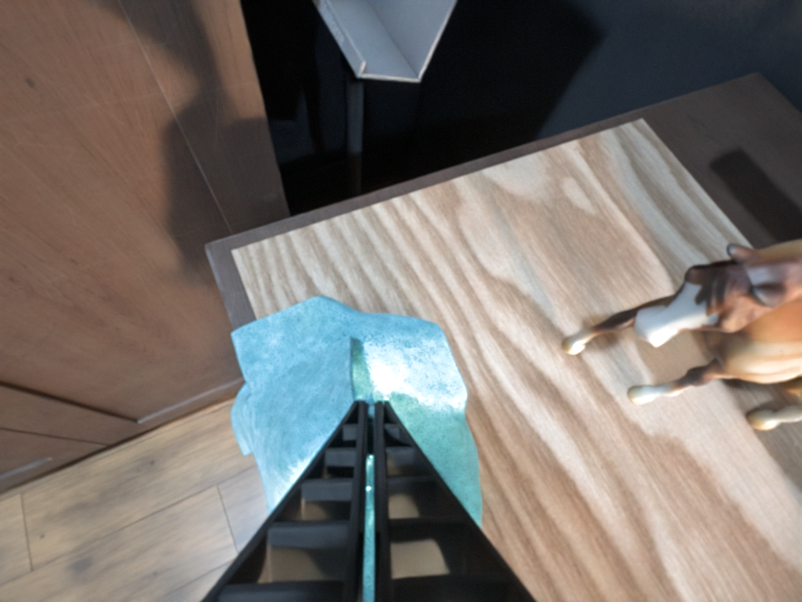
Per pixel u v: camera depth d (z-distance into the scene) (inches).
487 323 9.88
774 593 8.31
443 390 8.22
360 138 26.16
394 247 10.39
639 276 10.98
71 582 30.07
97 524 31.64
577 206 11.67
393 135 43.94
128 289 16.77
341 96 36.54
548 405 9.27
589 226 11.44
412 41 11.93
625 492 8.73
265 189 14.93
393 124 42.51
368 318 8.33
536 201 11.56
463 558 3.26
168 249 15.79
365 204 10.84
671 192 12.35
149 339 20.89
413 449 4.36
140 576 30.71
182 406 30.82
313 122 37.65
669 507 8.72
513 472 8.60
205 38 9.70
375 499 3.52
